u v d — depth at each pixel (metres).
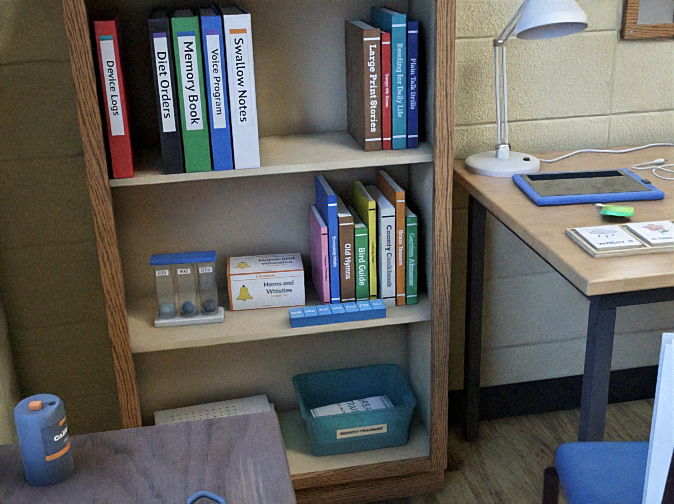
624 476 1.332
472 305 2.087
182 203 1.948
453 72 1.656
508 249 2.160
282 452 0.903
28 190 1.879
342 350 2.164
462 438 2.247
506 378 2.300
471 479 2.082
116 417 2.119
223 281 2.035
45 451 0.844
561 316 2.262
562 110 2.053
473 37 1.947
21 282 1.950
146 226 1.951
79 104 1.544
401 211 1.833
